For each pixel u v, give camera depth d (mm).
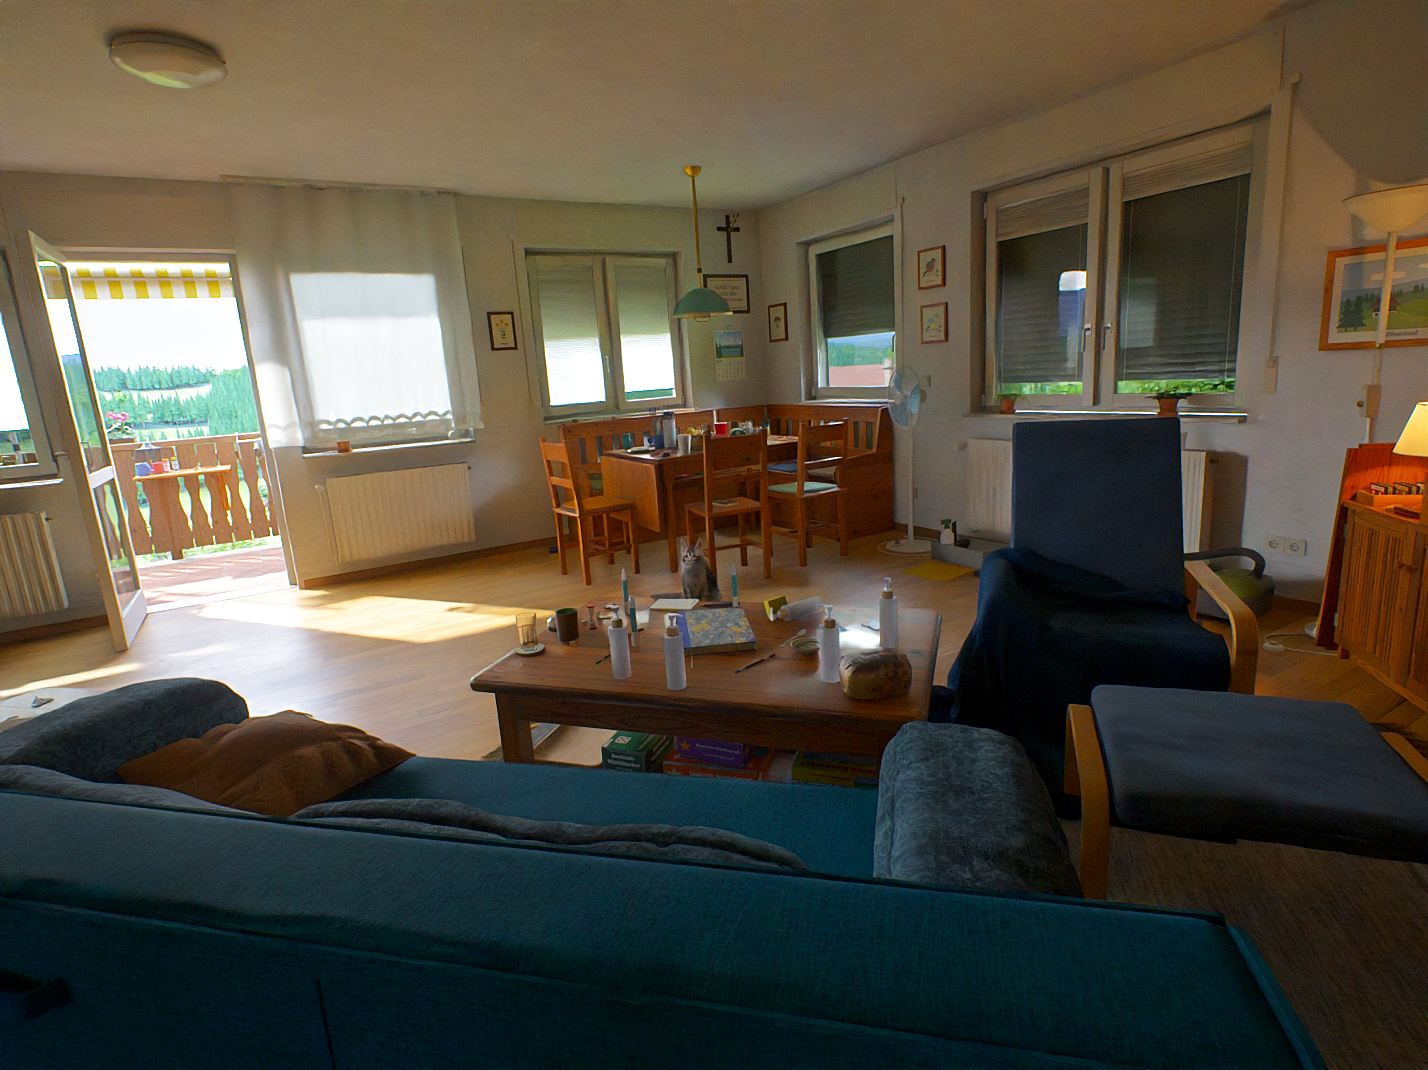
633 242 5854
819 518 5496
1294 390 3303
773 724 1890
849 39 3078
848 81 3541
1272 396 3378
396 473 5098
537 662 2200
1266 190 3272
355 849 680
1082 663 2144
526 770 1602
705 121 3974
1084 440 2714
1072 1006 470
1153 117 3606
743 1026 488
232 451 6295
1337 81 3009
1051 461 2739
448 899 605
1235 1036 442
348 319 5031
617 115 3793
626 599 2575
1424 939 1557
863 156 4868
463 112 3608
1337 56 2997
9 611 4177
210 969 591
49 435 4368
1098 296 4101
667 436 5042
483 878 628
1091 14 2996
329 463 4999
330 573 5098
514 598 4477
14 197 4042
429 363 5332
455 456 5407
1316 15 3032
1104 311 4070
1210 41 3352
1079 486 2691
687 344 6247
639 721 2019
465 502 5362
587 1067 517
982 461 4641
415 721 2909
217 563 6005
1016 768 1171
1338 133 3033
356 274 5019
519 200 5380
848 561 4801
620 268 5954
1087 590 2583
